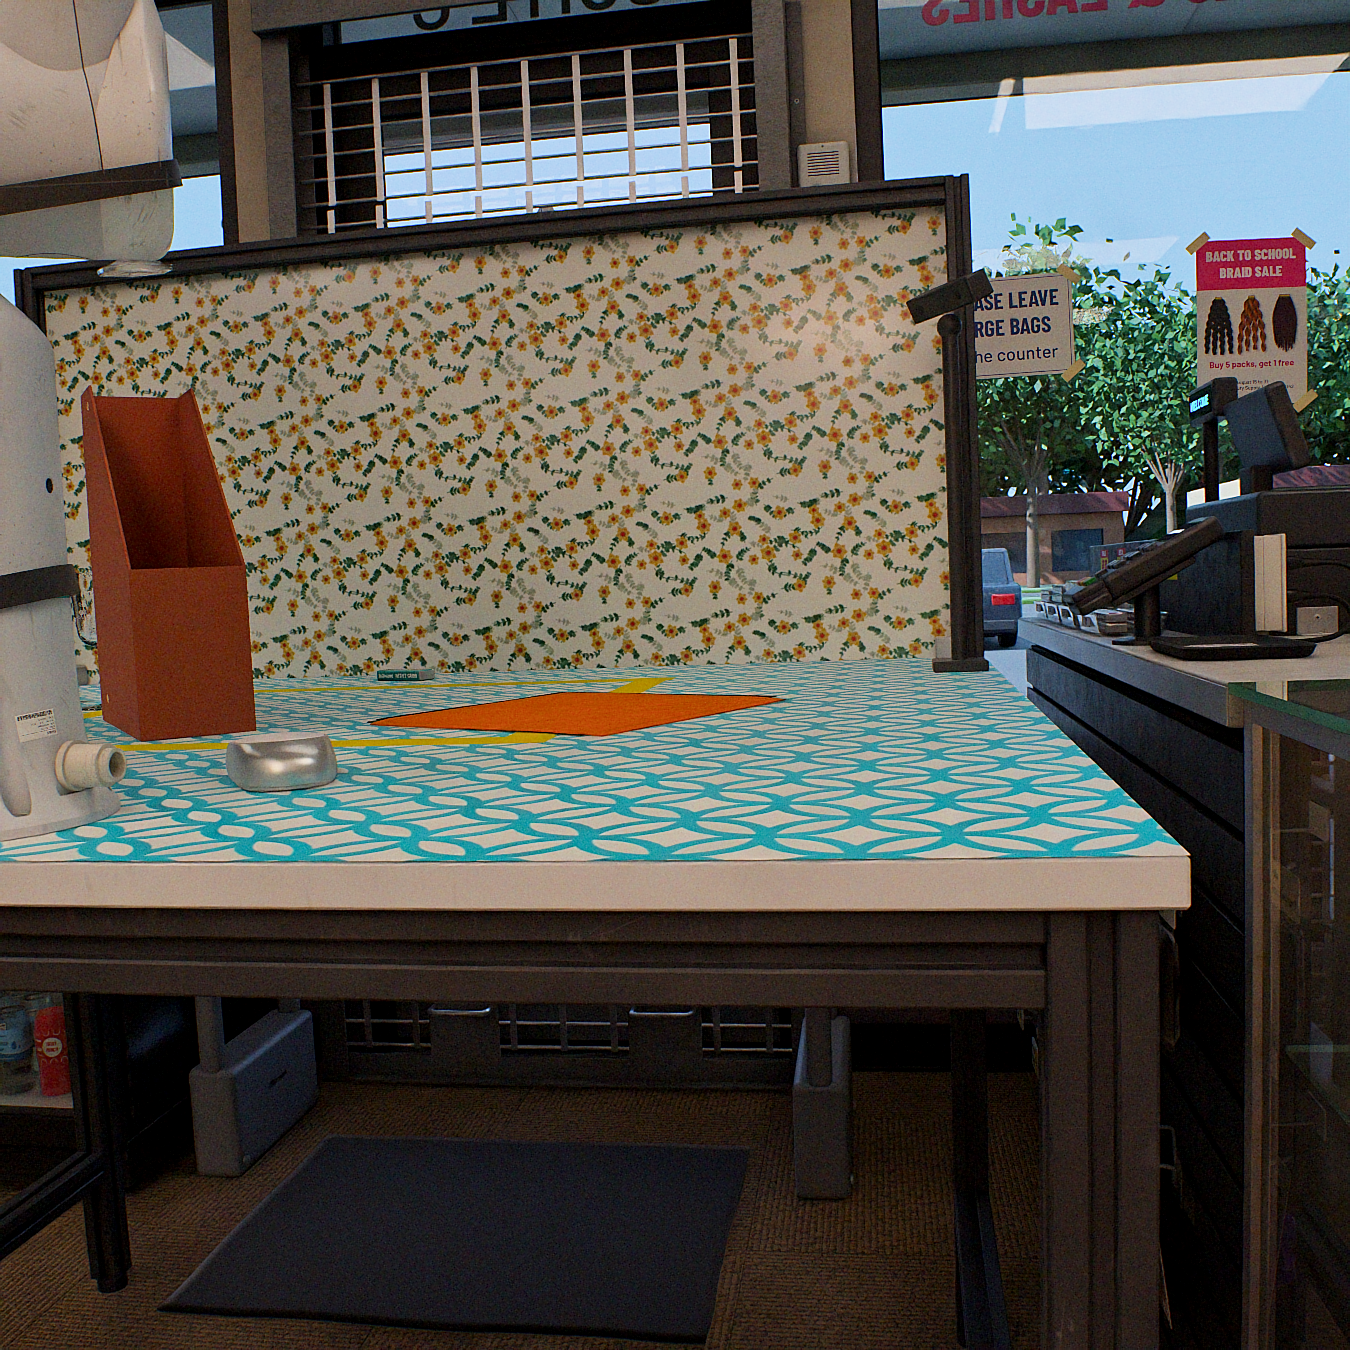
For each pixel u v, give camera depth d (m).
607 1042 2.779
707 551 1.683
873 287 1.621
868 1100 2.472
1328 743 0.837
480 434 1.722
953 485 1.402
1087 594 1.523
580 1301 1.799
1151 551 1.512
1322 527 1.583
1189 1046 1.244
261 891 0.555
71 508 1.834
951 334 1.390
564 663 1.727
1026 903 0.500
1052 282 2.538
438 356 1.724
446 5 2.429
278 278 1.754
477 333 1.712
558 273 1.688
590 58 2.622
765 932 0.529
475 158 2.564
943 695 1.149
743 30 2.544
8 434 0.640
